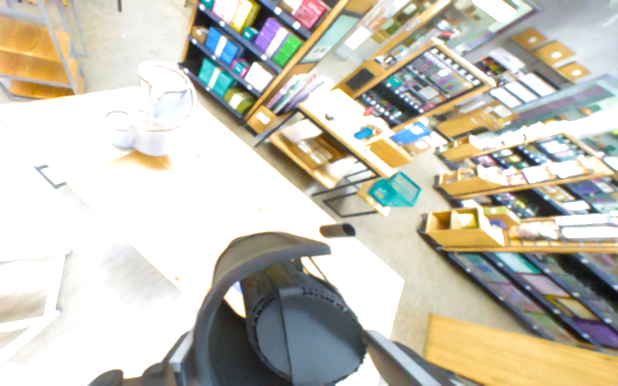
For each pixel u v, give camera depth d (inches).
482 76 85.24
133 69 82.92
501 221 84.28
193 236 22.03
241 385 3.66
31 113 22.16
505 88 197.84
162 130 18.65
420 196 120.81
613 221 65.49
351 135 62.52
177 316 46.14
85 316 40.47
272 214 27.69
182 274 19.71
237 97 78.87
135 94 29.50
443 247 95.54
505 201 114.17
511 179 112.31
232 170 29.00
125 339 40.95
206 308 3.16
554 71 175.99
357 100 112.11
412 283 80.39
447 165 166.73
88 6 93.27
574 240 67.98
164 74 17.82
